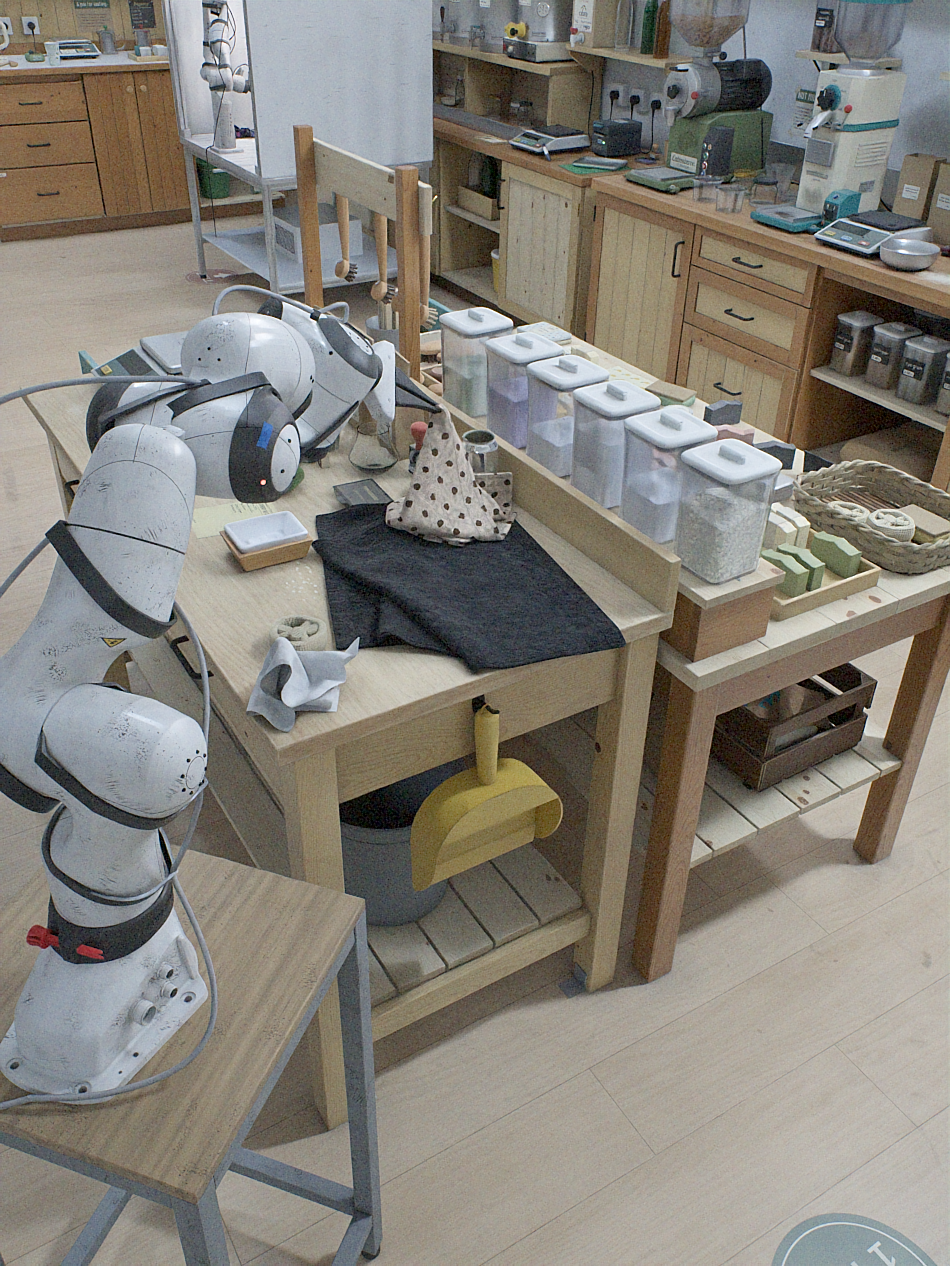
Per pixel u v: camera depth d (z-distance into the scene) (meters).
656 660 1.783
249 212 7.169
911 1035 2.084
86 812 0.992
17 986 1.203
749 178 4.331
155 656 2.668
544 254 4.942
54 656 0.997
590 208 4.649
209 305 5.623
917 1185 1.845
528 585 1.714
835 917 2.319
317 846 1.540
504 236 5.163
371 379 1.460
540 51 5.061
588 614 1.648
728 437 2.358
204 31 5.275
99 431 1.074
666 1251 1.747
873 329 3.840
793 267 3.656
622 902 2.043
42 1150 1.077
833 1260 1.741
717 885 2.387
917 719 2.216
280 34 4.622
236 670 1.522
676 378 4.299
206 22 5.244
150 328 5.315
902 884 2.400
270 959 1.237
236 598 1.677
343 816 2.077
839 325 3.738
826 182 3.705
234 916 1.288
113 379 1.073
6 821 2.515
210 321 1.134
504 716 1.642
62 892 1.074
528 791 1.643
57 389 2.353
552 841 2.488
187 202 6.871
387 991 1.868
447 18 5.759
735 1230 1.776
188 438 1.075
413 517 1.767
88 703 0.990
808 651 1.910
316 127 4.880
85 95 6.314
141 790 0.961
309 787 1.476
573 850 2.466
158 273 6.063
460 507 1.814
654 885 2.043
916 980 2.189
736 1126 1.924
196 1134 1.064
